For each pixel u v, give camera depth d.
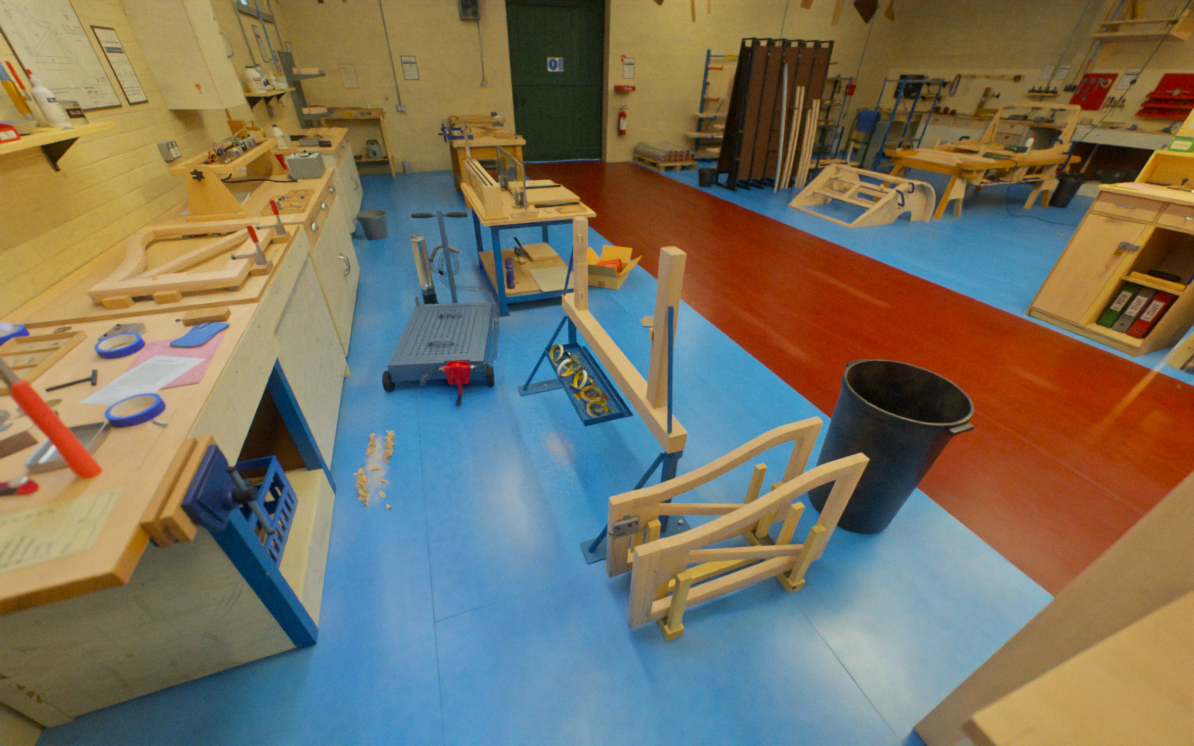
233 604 1.279
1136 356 3.071
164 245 1.936
